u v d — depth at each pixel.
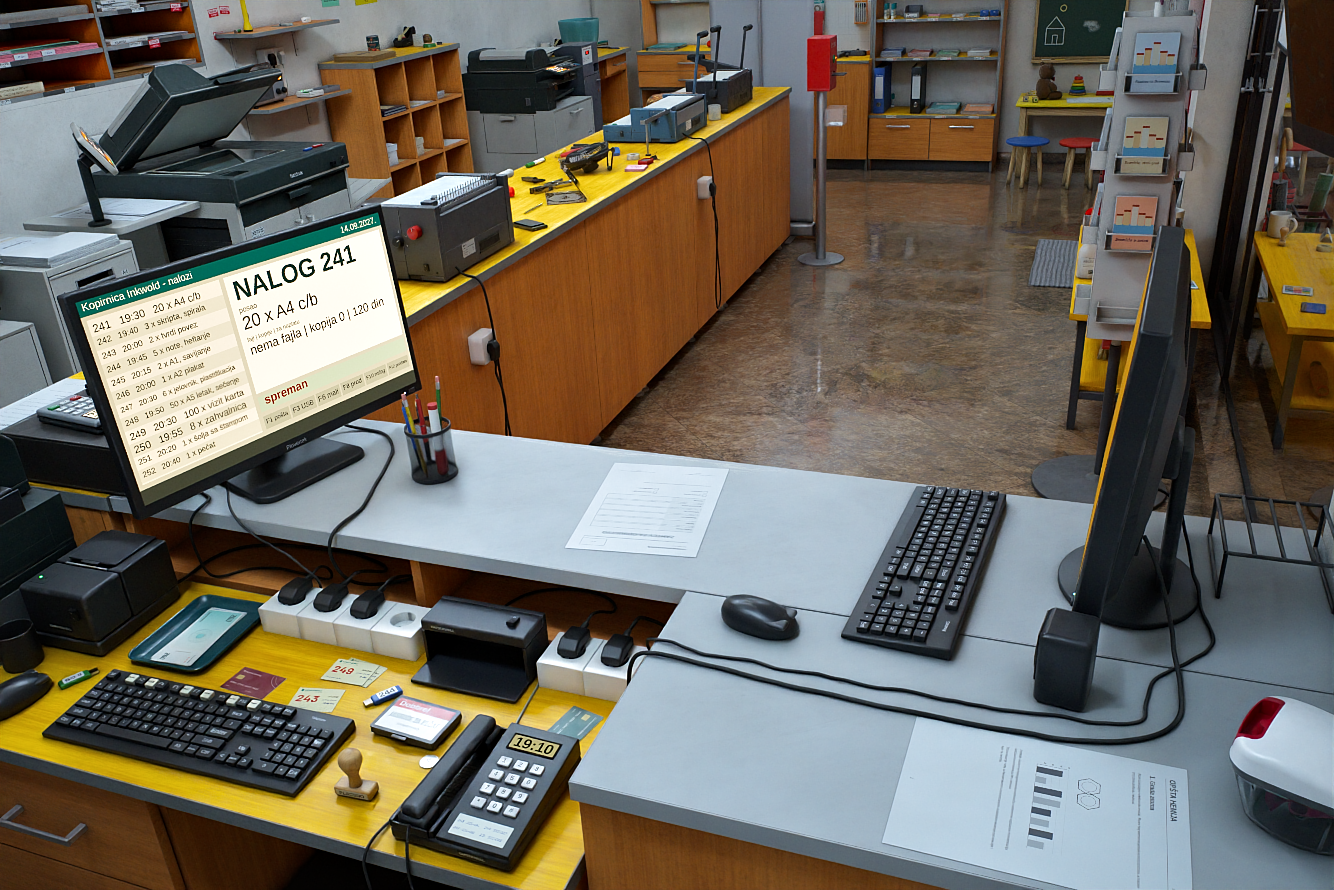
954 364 4.664
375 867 1.845
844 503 1.801
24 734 1.615
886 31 8.052
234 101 4.573
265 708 1.600
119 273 3.813
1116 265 3.240
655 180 4.317
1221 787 1.191
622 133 4.768
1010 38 7.795
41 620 1.786
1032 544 1.657
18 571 1.821
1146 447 1.236
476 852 1.336
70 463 1.974
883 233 6.570
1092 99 7.469
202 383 1.817
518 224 3.544
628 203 4.088
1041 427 4.069
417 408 1.947
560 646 1.635
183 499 1.818
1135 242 3.169
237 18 5.219
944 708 1.332
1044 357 4.681
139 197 4.379
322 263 1.975
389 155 5.975
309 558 2.028
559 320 3.645
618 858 1.298
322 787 1.481
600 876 1.323
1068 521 1.712
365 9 6.109
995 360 4.680
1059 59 7.690
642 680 1.412
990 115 7.691
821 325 5.187
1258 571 1.560
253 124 5.392
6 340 3.474
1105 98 7.477
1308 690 1.329
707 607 1.553
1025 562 1.613
